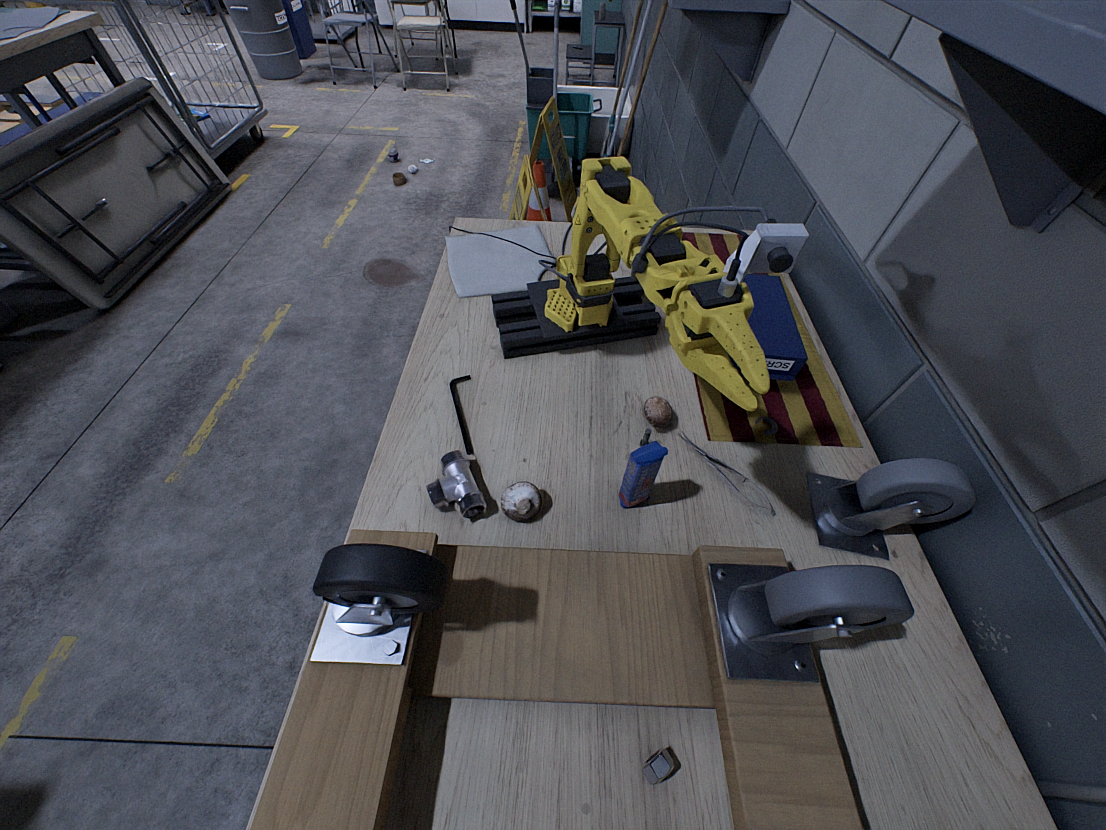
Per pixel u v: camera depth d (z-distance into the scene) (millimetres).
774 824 324
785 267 335
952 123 514
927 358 540
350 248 2393
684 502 544
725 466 567
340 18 3722
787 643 381
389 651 378
